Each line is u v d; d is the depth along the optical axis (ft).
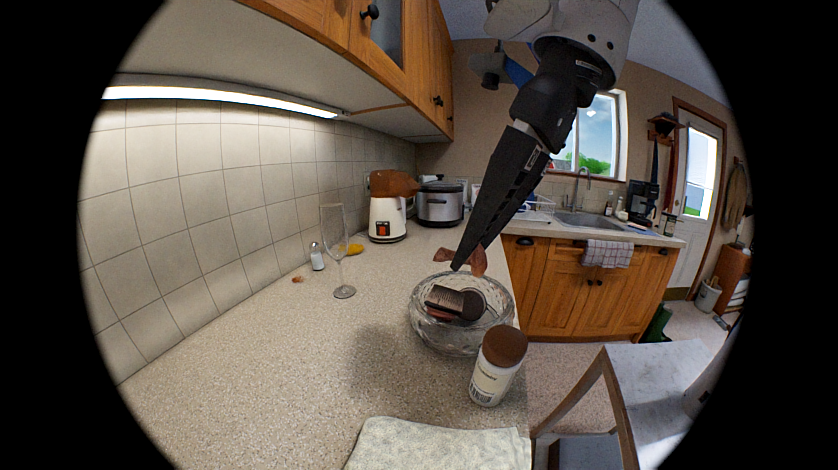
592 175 4.313
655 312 2.706
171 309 0.673
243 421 0.442
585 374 1.197
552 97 0.273
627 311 2.825
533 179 0.533
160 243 0.642
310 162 1.940
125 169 0.369
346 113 1.914
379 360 0.920
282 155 1.581
